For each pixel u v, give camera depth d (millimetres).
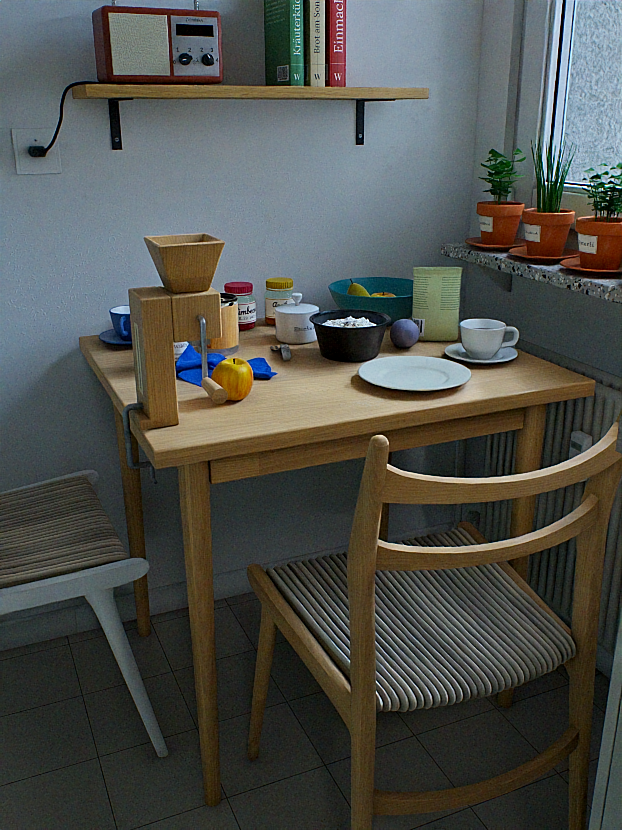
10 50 1558
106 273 1763
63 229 1699
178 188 1767
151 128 1706
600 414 1571
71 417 1832
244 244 1867
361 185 1937
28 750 1628
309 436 1256
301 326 1675
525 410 1504
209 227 1822
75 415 1834
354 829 1167
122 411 1361
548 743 1641
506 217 1792
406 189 1988
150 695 1781
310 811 1483
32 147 1598
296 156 1851
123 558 1480
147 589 1949
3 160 1613
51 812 1483
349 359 1562
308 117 1833
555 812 1479
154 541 2015
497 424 1486
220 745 1639
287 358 1571
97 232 1728
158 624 2028
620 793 976
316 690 1794
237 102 1760
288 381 1459
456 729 1679
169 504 1999
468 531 1571
